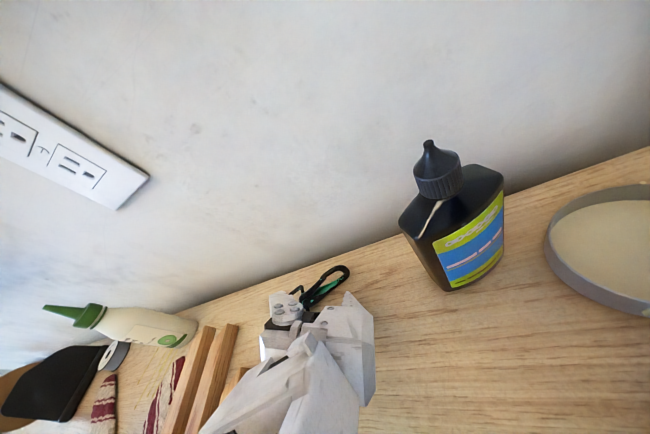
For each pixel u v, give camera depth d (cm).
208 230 24.0
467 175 10.3
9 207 20.9
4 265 30.0
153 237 25.0
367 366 10.6
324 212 21.7
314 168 17.6
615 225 12.8
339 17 10.6
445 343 14.9
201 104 13.7
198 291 37.6
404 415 14.2
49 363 43.8
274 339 11.9
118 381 40.4
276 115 14.3
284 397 7.3
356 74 12.5
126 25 10.8
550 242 12.9
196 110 14.0
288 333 12.3
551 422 10.8
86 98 13.4
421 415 13.7
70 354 46.4
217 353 25.3
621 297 10.4
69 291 37.3
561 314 12.5
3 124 14.0
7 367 124.2
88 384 46.5
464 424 12.4
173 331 31.5
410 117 14.4
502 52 11.7
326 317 13.0
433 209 10.4
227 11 10.4
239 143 15.8
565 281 12.8
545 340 12.4
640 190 12.1
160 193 19.6
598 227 13.1
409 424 13.8
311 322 13.5
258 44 11.4
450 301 16.1
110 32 11.0
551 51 11.7
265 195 19.9
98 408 37.4
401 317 17.5
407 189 19.4
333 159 16.9
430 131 15.2
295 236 25.0
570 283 12.5
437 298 16.7
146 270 31.4
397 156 16.7
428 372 14.6
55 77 12.5
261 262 29.7
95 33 11.0
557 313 12.6
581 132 15.3
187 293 38.3
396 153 16.5
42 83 12.7
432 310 16.5
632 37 11.3
